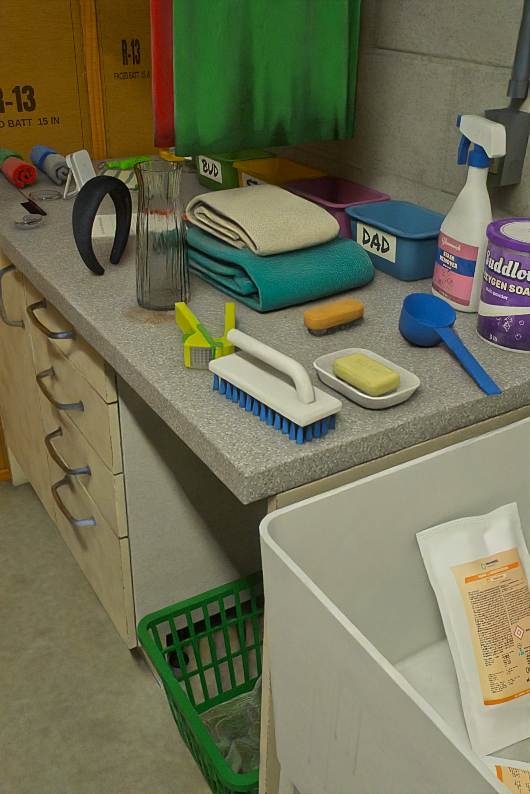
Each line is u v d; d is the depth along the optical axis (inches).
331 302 46.55
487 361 40.00
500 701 34.90
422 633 39.97
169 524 56.89
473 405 36.74
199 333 39.01
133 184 67.92
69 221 59.69
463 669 35.56
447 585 35.94
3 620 70.76
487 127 41.29
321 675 28.69
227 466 31.85
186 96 42.56
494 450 37.25
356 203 53.70
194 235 49.85
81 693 63.92
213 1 41.07
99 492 56.55
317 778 32.19
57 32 72.14
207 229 49.10
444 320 41.78
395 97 53.15
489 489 38.28
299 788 34.49
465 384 37.73
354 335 42.45
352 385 36.87
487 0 44.84
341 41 45.65
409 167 53.64
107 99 77.25
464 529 37.14
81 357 52.04
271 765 40.94
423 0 48.95
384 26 52.41
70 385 56.25
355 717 27.20
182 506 56.81
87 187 46.67
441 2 47.75
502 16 44.23
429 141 51.43
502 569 36.43
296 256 46.36
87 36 73.56
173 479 55.21
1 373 78.14
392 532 35.42
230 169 65.18
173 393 36.26
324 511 32.39
